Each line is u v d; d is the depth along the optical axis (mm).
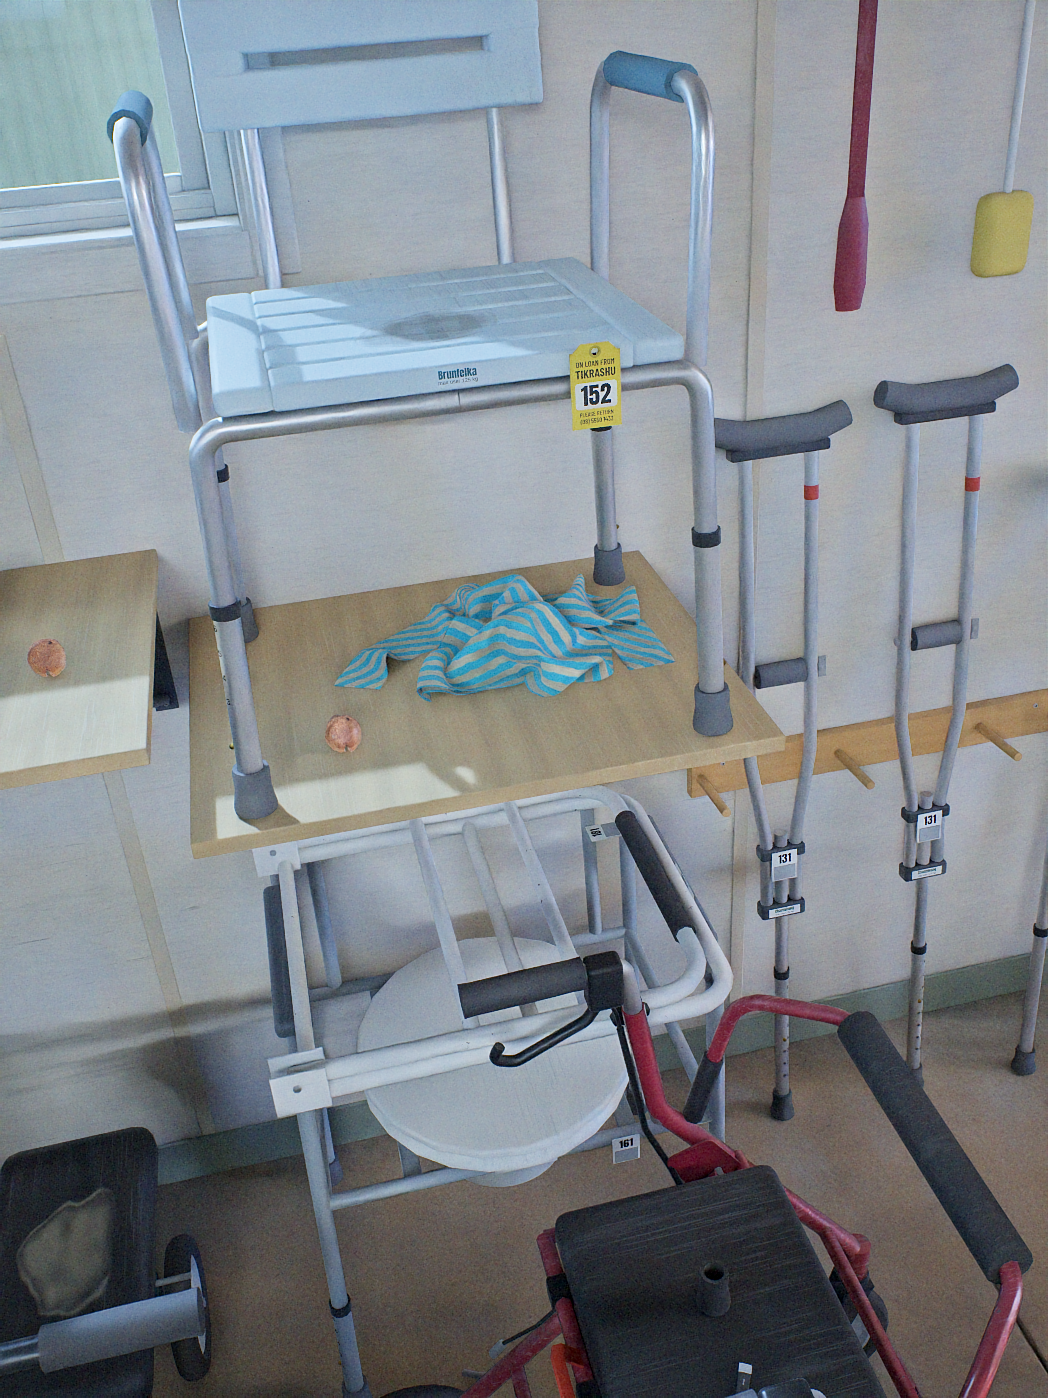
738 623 1821
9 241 1399
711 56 1442
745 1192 1363
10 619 1413
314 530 1605
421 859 1635
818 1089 2178
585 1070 1654
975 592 1892
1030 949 2308
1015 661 1974
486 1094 1629
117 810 1728
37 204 1444
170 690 1658
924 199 1582
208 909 1846
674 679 1414
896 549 1823
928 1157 1119
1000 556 1871
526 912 1989
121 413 1481
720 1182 1376
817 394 1676
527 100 1348
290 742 1346
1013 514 1841
